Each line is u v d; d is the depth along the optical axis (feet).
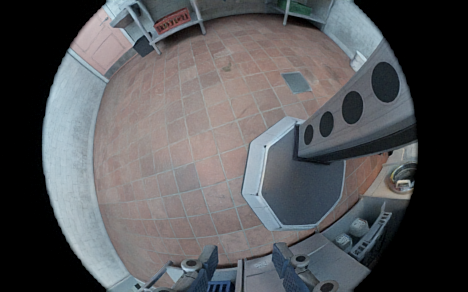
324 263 0.671
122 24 1.302
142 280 1.494
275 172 1.192
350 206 1.562
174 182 2.161
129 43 2.736
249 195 1.281
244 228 1.857
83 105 2.171
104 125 2.929
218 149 2.191
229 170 2.101
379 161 1.537
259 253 1.696
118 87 3.257
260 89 2.342
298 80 2.297
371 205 1.024
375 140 0.261
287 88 2.289
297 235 1.684
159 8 1.865
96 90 2.982
